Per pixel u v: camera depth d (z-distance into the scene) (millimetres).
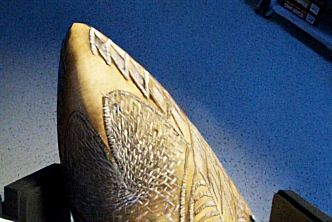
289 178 1251
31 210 69
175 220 74
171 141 79
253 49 1700
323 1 1586
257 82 1555
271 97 1504
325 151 1338
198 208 78
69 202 89
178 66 1581
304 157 1314
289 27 1860
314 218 71
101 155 69
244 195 1201
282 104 1483
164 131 78
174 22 1787
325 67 1675
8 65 1531
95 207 73
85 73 70
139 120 73
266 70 1611
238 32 1777
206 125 1384
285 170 1273
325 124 1430
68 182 79
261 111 1449
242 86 1532
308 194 1209
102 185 71
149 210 72
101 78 72
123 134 69
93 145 68
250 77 1572
